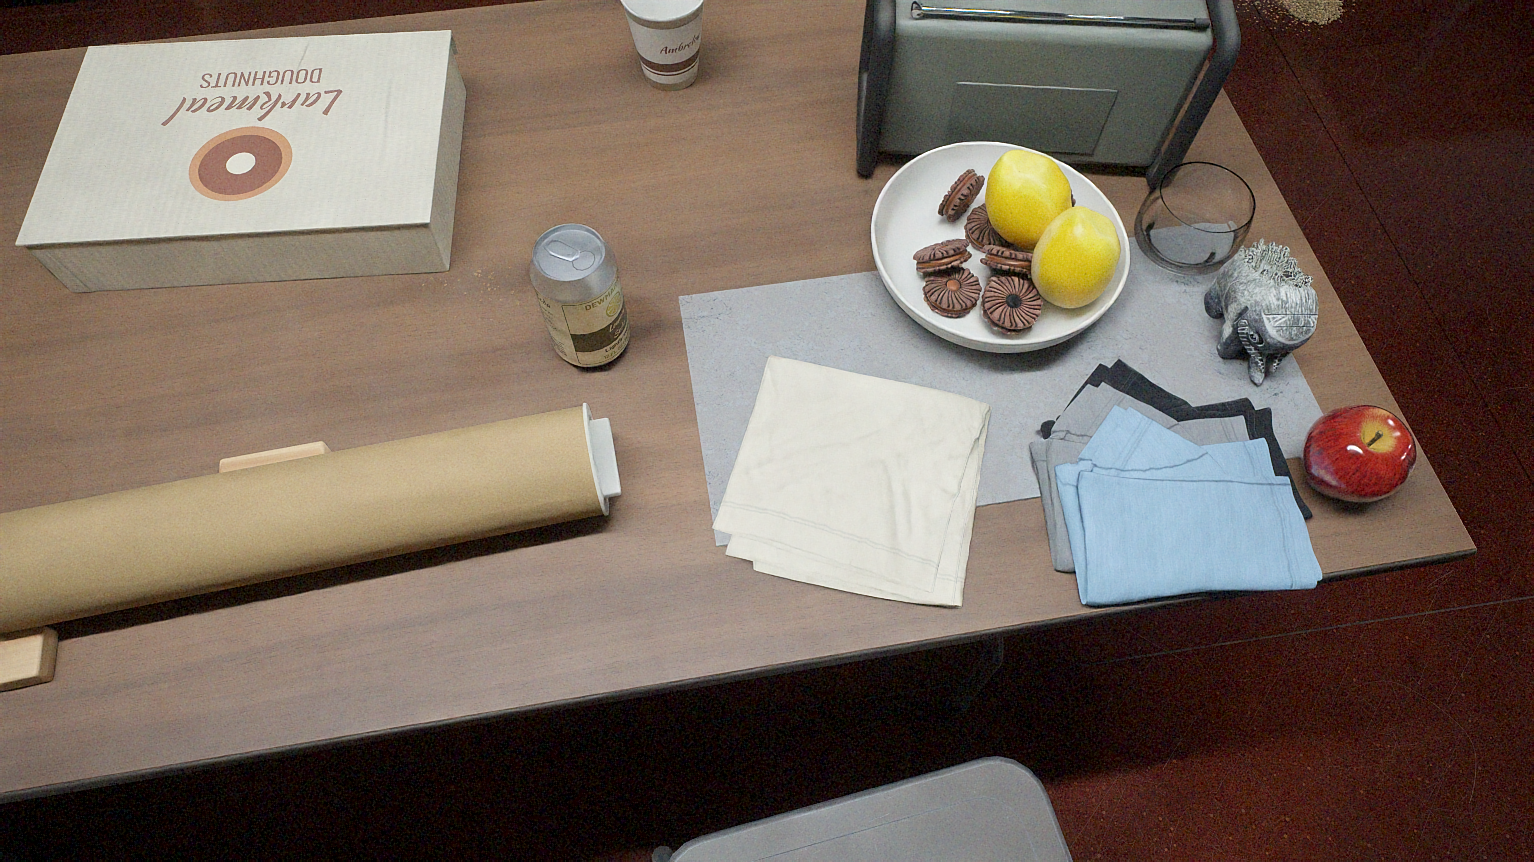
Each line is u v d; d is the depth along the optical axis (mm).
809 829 919
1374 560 741
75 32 2077
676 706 1410
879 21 773
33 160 921
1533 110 2012
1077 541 721
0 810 1333
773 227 892
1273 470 766
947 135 884
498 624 710
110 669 691
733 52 1002
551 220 893
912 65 819
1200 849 1326
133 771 659
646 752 1379
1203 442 764
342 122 855
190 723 674
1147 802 1354
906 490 752
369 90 875
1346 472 713
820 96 973
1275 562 723
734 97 971
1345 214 1872
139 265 822
